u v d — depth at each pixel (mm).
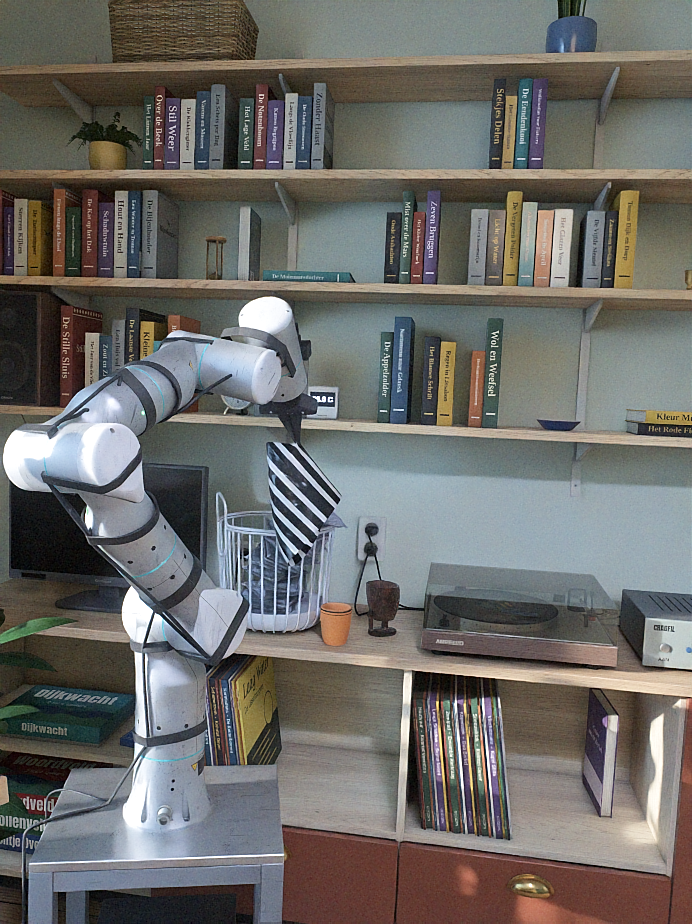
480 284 1847
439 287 1846
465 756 1778
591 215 1796
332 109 1969
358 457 2152
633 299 1801
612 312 2017
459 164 2047
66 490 1077
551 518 2084
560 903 1720
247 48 1990
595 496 2061
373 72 1862
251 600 1951
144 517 1122
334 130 2090
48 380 2063
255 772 1547
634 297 1780
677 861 1673
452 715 1775
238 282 1920
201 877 1266
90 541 1107
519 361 2064
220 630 1288
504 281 1846
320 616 1812
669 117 1958
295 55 2078
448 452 2112
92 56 2164
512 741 2119
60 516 2047
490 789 1771
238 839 1315
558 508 2079
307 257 2129
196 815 1360
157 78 1955
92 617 1935
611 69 1789
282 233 2134
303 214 2121
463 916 1757
